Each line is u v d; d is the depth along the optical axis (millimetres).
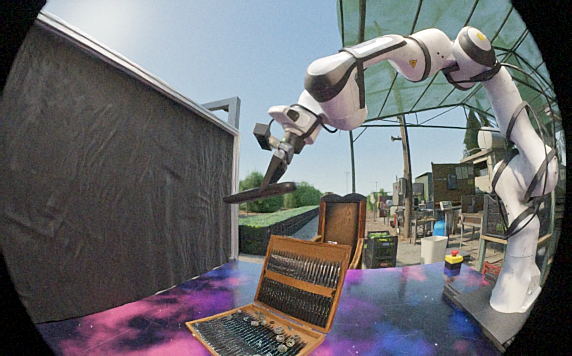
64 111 251
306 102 450
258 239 3847
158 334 295
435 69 317
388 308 438
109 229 387
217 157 944
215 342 309
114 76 385
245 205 17406
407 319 351
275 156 400
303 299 439
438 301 379
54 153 236
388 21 1576
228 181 1030
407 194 4583
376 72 2634
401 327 325
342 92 340
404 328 316
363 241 1374
